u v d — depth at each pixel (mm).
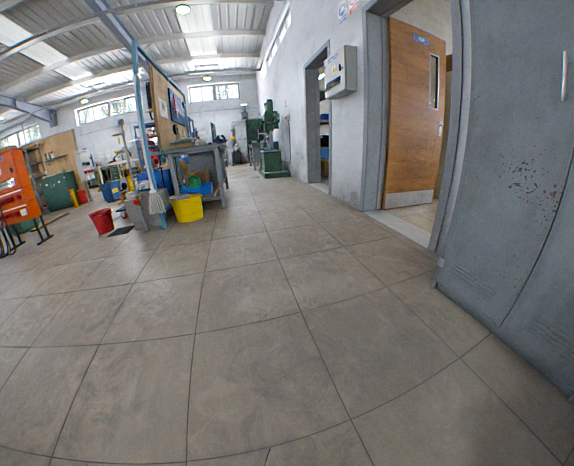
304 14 2447
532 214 476
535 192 456
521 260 527
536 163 434
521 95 415
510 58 398
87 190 4126
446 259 870
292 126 4124
